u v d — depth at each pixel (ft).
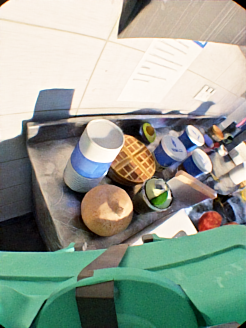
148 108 2.002
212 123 3.839
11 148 1.379
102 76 1.216
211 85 2.192
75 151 1.077
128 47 1.059
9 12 0.544
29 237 3.272
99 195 1.078
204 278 0.176
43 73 0.933
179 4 0.584
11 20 0.575
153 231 1.064
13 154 1.467
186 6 0.565
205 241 0.297
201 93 2.224
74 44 0.857
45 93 1.086
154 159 1.816
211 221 1.547
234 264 0.189
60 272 0.240
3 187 1.872
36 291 0.191
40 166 1.286
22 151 1.509
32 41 0.711
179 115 2.506
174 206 1.741
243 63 1.969
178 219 1.221
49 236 2.016
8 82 0.843
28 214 3.275
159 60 1.314
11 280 0.216
